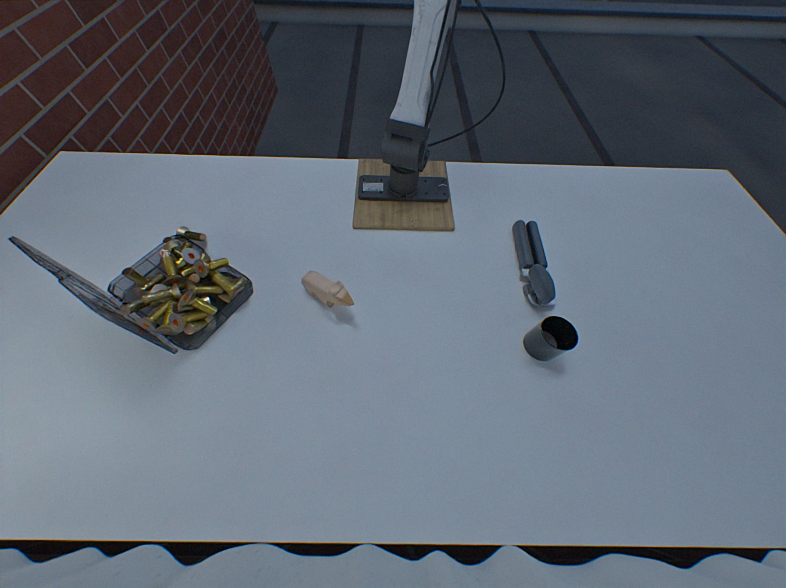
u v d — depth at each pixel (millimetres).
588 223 622
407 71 460
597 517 366
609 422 423
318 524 356
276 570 293
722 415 431
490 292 529
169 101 1153
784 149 2058
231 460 388
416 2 420
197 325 439
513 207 641
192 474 379
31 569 279
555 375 455
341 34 2872
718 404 439
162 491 370
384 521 359
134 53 989
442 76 436
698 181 700
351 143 1982
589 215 634
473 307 513
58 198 625
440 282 538
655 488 383
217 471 382
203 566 292
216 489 372
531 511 368
